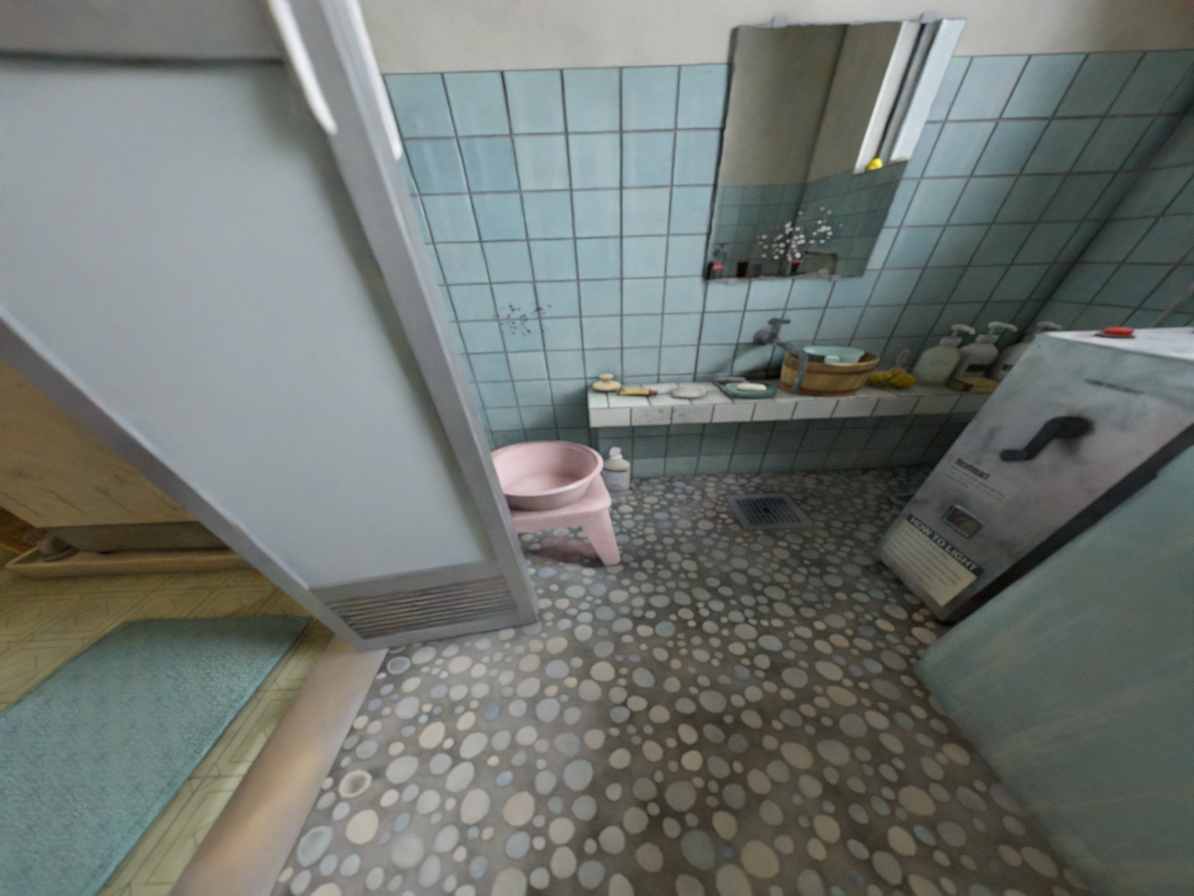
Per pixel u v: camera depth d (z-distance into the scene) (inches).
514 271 38.14
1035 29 28.17
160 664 30.20
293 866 20.22
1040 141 32.58
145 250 12.08
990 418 25.39
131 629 33.28
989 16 27.66
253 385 15.46
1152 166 33.68
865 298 41.19
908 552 32.95
